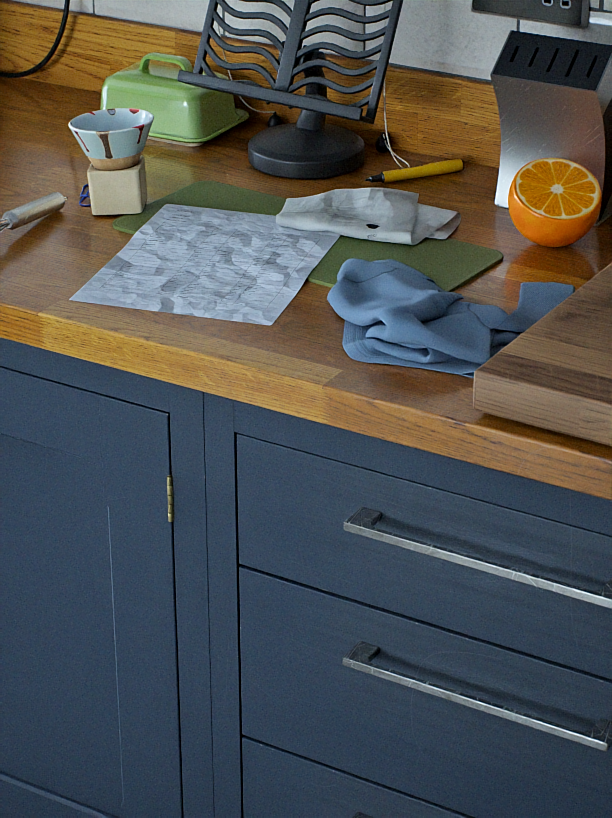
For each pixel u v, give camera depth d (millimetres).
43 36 2683
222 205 2280
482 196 2316
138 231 2206
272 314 2014
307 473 1950
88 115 2271
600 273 1990
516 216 2145
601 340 1847
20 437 2137
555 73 2165
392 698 2006
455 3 2355
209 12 2400
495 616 1898
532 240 2158
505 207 2281
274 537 2005
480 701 1903
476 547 1878
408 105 2432
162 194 2324
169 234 2198
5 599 2263
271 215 2250
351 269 2072
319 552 1981
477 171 2393
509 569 1825
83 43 2653
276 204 2282
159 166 2410
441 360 1901
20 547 2217
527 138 2239
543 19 2294
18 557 2225
